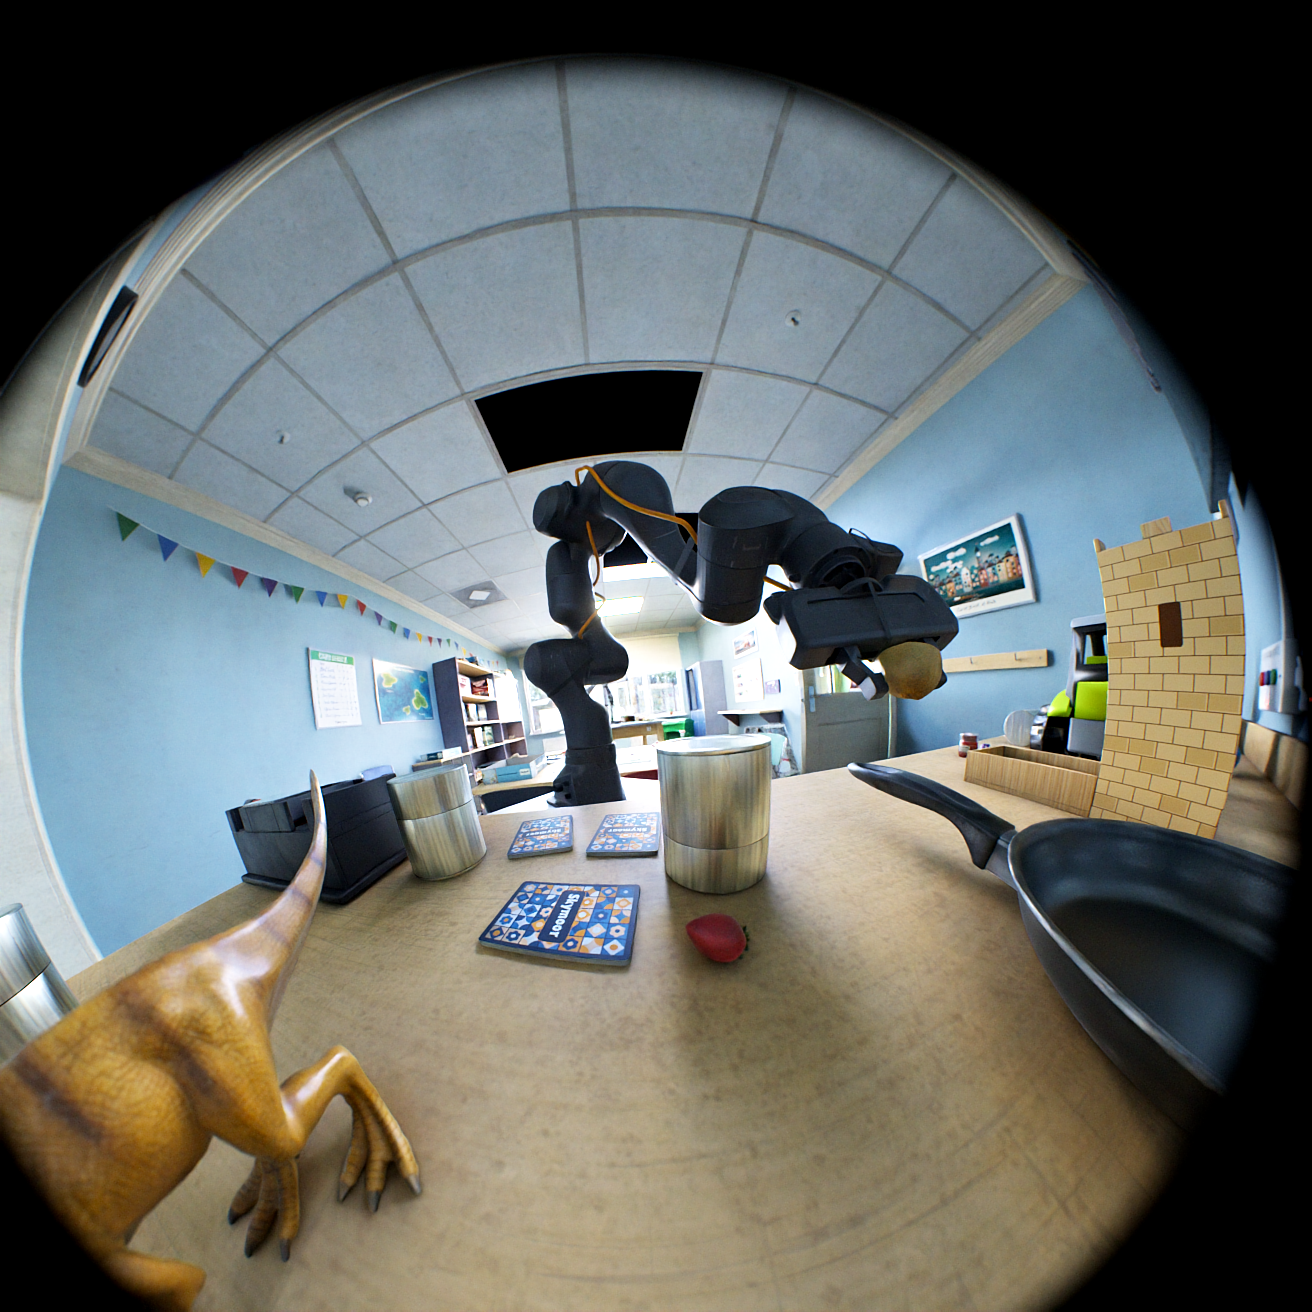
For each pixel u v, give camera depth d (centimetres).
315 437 46.8
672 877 17.2
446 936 13.6
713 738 18.6
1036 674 40.2
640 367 57.5
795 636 18.4
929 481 55.0
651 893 16.3
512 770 139.5
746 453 106.2
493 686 399.8
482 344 38.7
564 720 58.1
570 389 68.1
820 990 7.2
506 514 156.0
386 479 91.4
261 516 65.8
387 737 214.4
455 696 296.0
